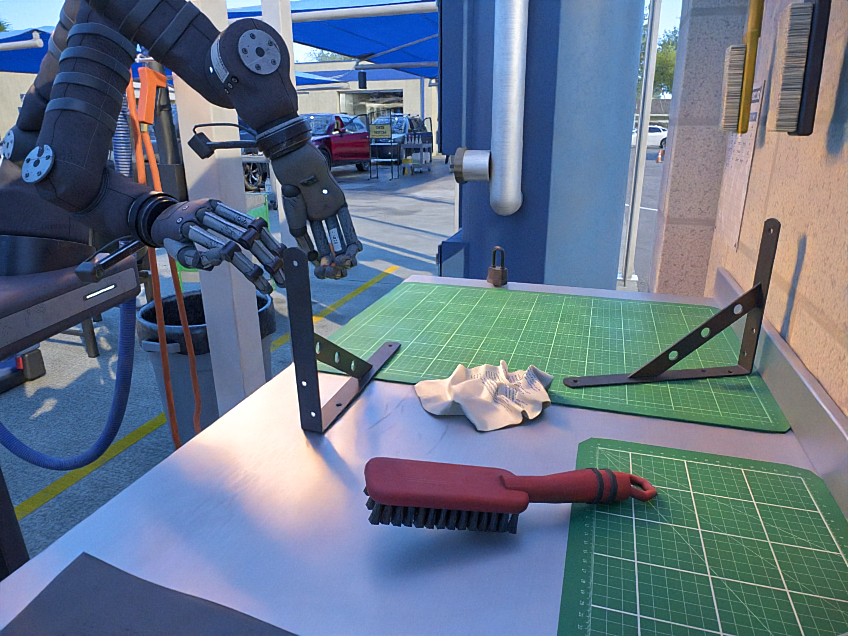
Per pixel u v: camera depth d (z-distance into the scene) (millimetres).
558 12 2063
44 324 756
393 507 407
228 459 529
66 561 400
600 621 347
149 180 1325
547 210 2306
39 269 822
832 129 574
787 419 586
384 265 5085
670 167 1155
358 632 345
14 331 707
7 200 818
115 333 3416
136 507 460
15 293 720
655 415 600
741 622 343
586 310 948
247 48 561
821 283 570
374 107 30621
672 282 1205
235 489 485
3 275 805
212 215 557
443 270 2679
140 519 446
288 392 665
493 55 2224
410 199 9841
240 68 562
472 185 2494
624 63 2195
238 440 562
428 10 7251
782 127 569
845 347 501
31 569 392
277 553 410
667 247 1185
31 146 837
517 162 2146
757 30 787
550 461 524
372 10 7450
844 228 526
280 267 565
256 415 611
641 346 790
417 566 398
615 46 2141
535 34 2107
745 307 674
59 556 405
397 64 13876
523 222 2348
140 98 1178
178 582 383
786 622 342
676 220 1163
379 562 402
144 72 1166
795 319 636
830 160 573
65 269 842
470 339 821
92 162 607
